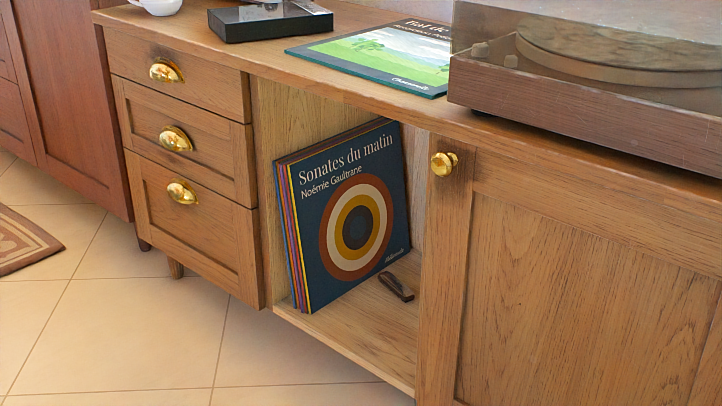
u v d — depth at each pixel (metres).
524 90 0.821
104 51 1.533
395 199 1.509
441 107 0.928
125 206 1.707
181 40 1.225
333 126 1.372
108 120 1.606
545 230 0.881
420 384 1.147
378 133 1.425
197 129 1.344
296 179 1.278
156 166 1.489
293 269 1.359
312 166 1.302
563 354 0.933
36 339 1.526
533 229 0.893
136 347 1.503
